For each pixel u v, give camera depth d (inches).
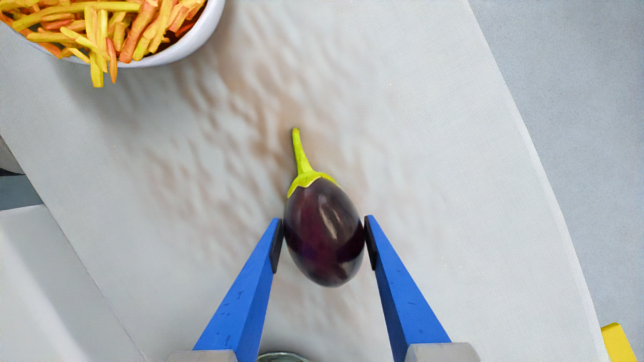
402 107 6.82
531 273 7.10
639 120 41.28
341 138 6.98
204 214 7.39
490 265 7.13
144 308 7.78
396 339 3.64
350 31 6.68
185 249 7.52
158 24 4.54
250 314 3.71
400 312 3.54
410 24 6.60
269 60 6.86
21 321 10.27
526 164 6.81
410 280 4.08
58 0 4.43
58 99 7.25
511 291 7.18
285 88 6.91
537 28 40.62
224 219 7.37
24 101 7.30
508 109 6.69
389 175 7.02
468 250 7.12
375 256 4.97
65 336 10.57
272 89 6.90
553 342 7.27
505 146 6.79
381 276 4.57
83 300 11.71
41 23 5.05
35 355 10.40
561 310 7.17
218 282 7.58
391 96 6.80
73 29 4.64
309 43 6.76
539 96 41.64
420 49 6.65
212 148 7.18
